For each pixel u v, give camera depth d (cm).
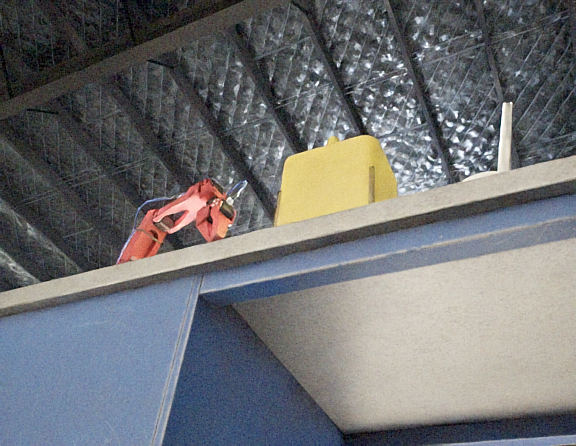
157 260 93.2
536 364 100.4
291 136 1099.3
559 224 70.0
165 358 81.6
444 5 923.9
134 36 908.2
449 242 74.2
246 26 964.8
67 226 1334.3
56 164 1201.8
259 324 99.3
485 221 73.8
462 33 956.0
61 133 1143.1
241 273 86.2
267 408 99.0
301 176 103.3
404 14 938.5
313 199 98.0
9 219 1325.1
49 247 1390.6
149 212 125.1
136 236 122.1
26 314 102.1
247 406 93.2
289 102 1066.9
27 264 1411.8
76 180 1231.2
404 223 78.1
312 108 1073.3
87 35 991.0
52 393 86.6
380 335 98.4
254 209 1267.0
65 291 98.2
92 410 81.1
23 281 1488.7
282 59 1004.8
